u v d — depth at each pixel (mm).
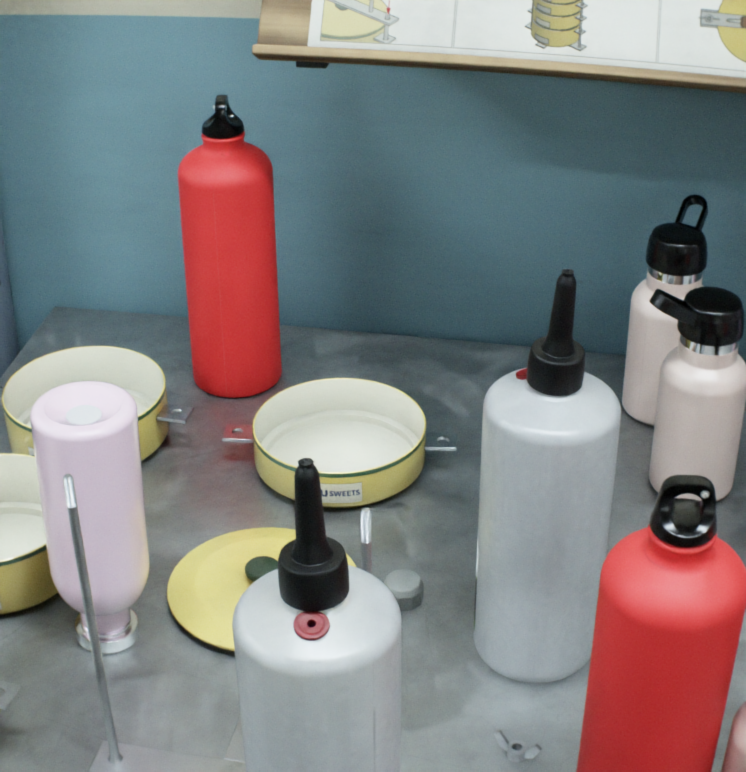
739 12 1024
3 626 1035
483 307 1379
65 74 1333
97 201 1399
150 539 1124
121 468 928
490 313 1381
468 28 1058
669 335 1193
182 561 1085
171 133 1345
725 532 1120
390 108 1291
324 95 1296
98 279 1446
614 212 1301
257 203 1206
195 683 986
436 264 1365
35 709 962
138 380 1282
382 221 1352
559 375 872
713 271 1312
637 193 1287
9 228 1435
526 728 945
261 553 1083
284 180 1349
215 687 983
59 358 1274
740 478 1181
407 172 1321
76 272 1447
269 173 1210
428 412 1273
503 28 1054
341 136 1314
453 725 949
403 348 1366
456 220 1337
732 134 1238
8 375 1334
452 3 1060
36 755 925
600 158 1276
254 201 1203
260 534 1107
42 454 921
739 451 1214
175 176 1368
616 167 1278
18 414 1256
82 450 908
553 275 1347
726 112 1229
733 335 1076
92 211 1406
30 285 1466
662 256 1172
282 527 1136
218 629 1016
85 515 933
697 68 1029
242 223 1207
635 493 1167
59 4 1295
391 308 1399
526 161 1292
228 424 1209
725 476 1138
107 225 1411
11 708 962
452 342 1374
